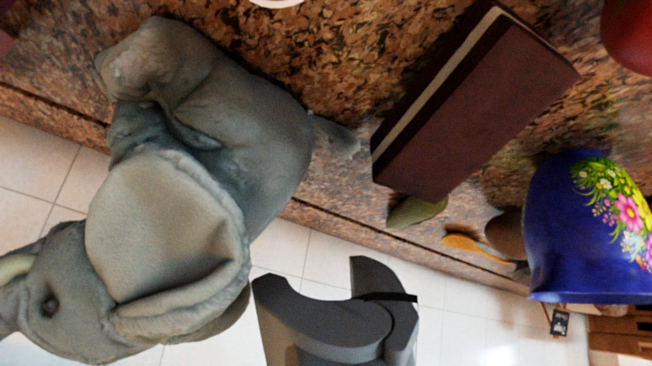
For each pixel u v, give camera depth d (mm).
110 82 177
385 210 462
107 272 161
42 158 398
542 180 258
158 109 208
